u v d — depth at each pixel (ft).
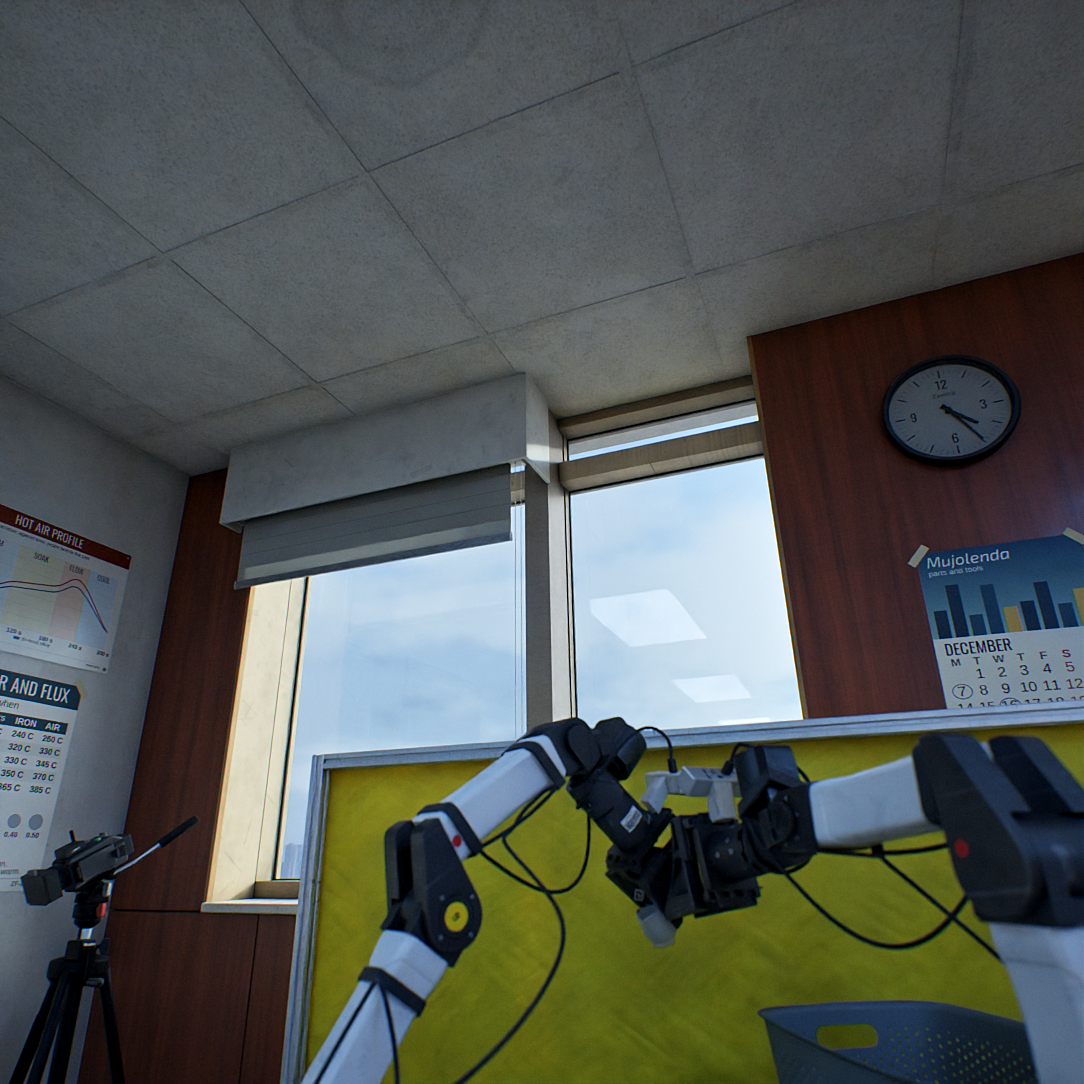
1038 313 6.130
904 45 4.561
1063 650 5.234
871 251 6.130
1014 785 1.785
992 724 3.600
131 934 7.454
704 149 5.218
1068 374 5.873
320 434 8.443
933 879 3.577
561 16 4.376
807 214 5.764
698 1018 3.745
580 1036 3.906
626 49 4.556
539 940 4.170
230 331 6.953
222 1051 6.637
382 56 4.580
